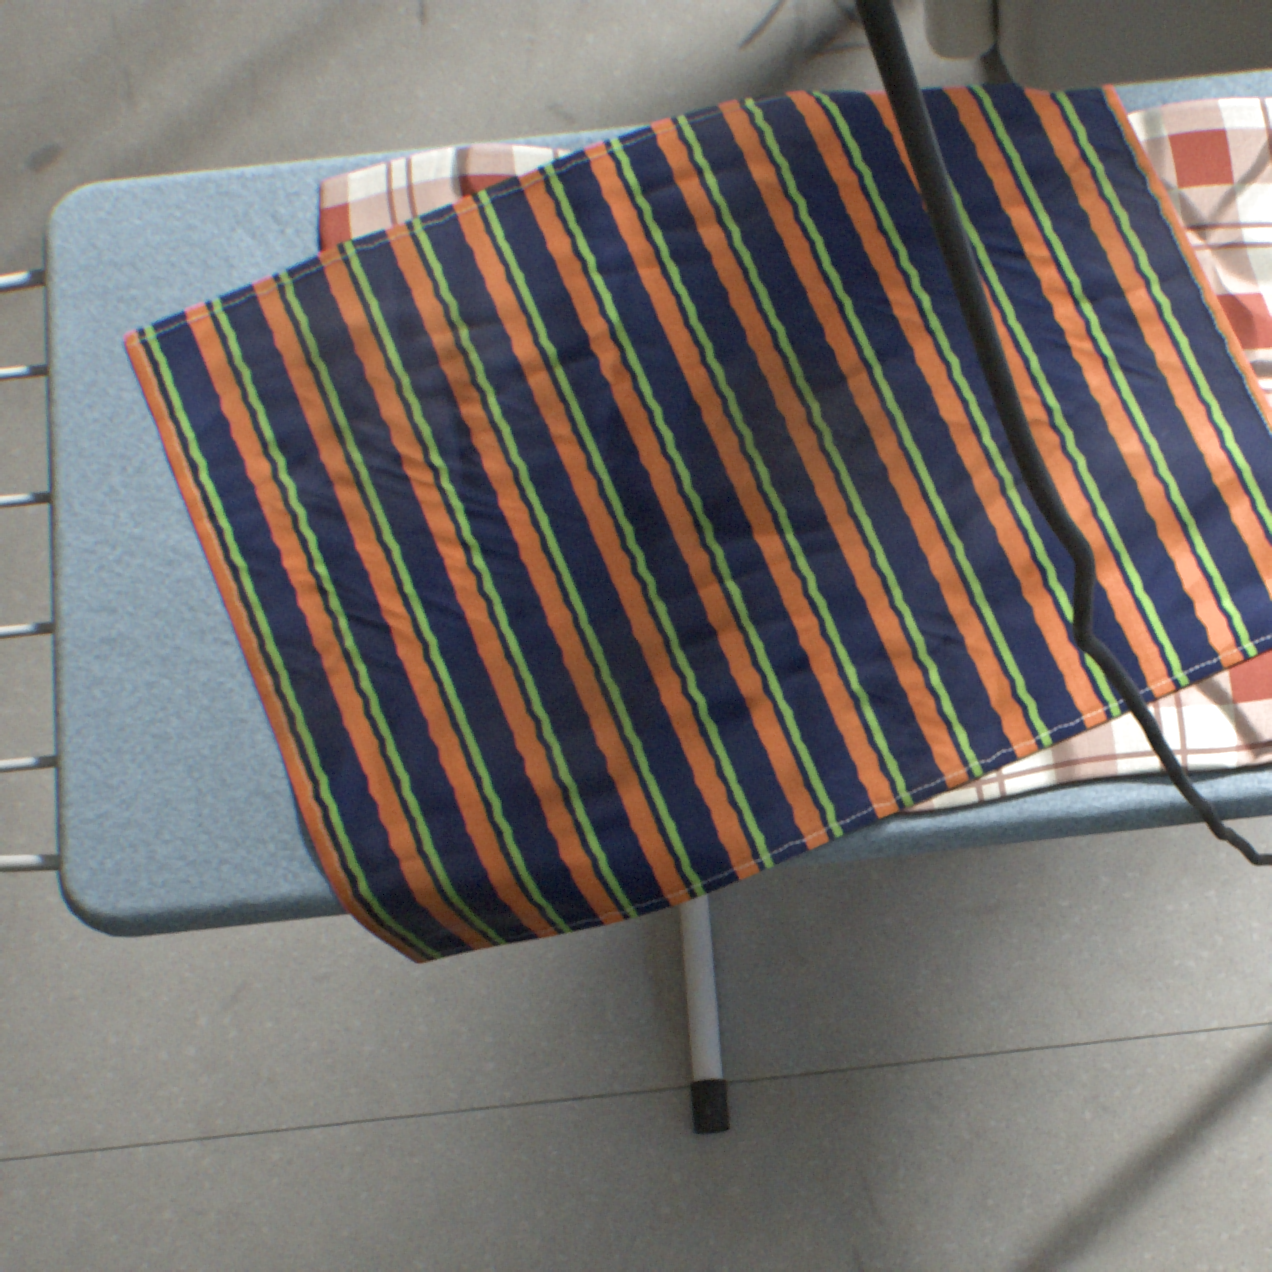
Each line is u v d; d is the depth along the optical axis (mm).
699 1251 1963
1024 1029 1997
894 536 1155
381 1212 1973
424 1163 1981
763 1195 1972
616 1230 1967
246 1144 1986
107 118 2183
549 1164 1979
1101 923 2015
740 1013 2003
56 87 2190
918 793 1127
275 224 1196
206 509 1164
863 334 1177
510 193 1195
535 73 2186
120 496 1167
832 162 1194
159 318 1186
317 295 1186
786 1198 1971
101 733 1142
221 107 2184
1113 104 1200
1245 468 1159
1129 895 2019
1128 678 862
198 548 1161
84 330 1186
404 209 1195
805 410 1169
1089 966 2007
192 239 1195
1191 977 2004
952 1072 1990
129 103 2186
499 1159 1981
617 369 1172
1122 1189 1968
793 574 1152
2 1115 1995
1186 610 1145
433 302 1184
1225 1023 1996
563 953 2016
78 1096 1997
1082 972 2006
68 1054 2004
